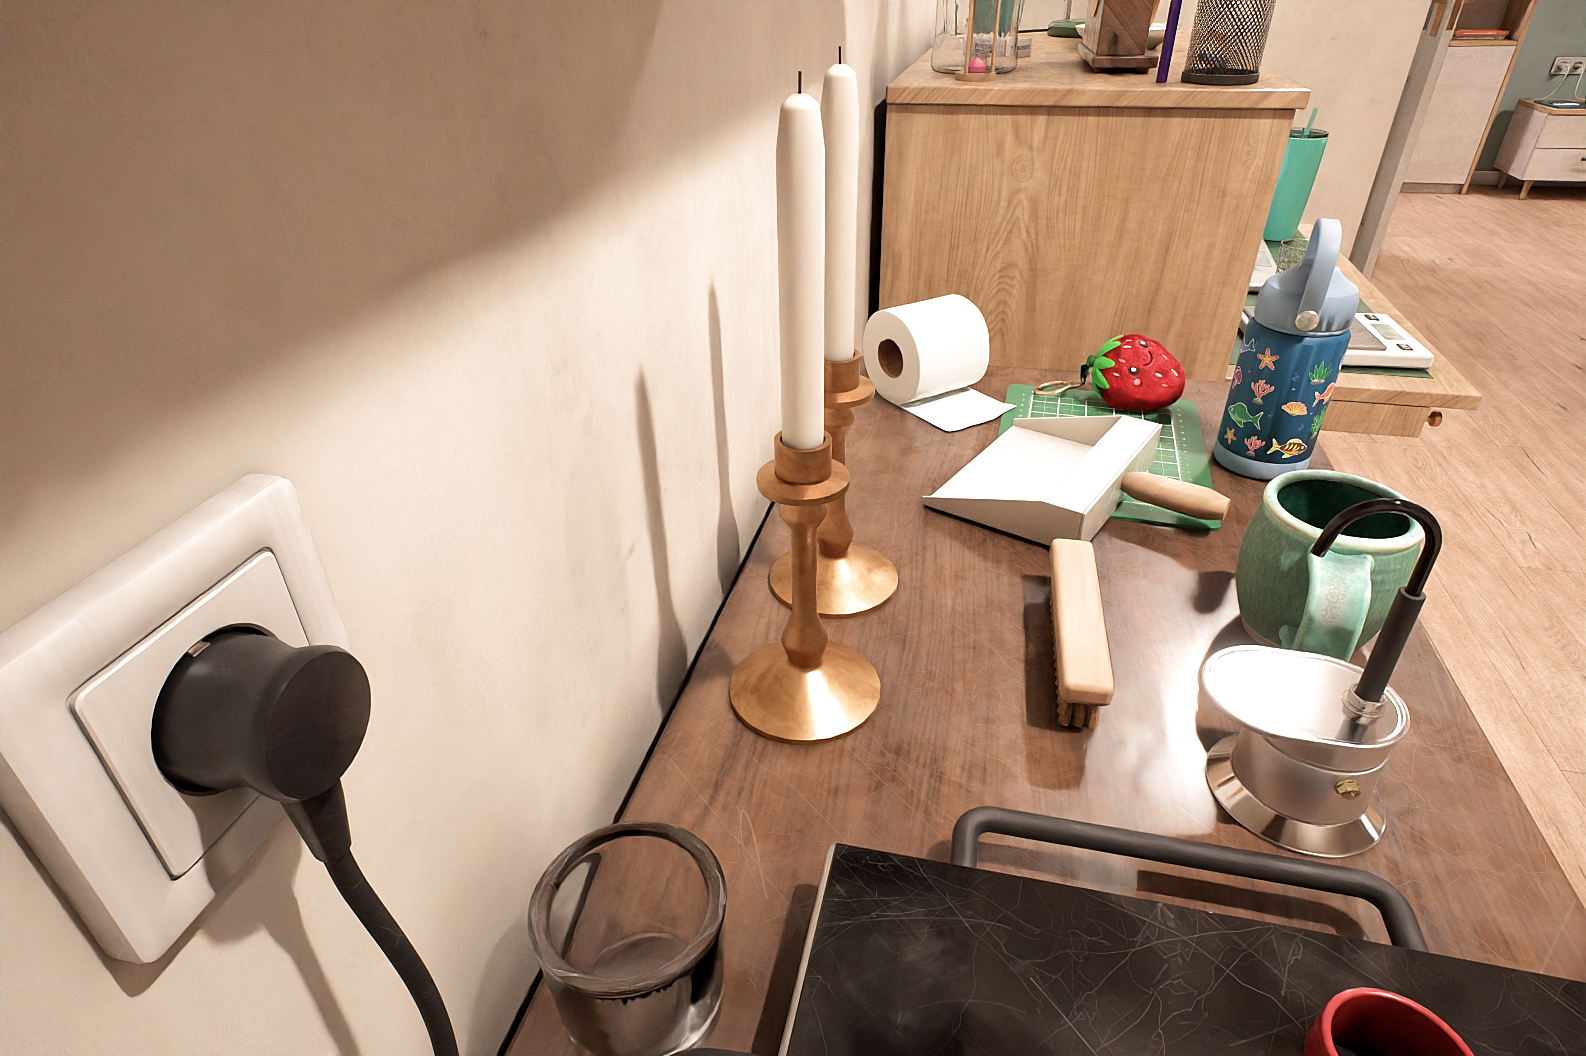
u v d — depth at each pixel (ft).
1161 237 3.562
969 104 3.446
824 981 1.133
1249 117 3.287
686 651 1.963
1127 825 1.490
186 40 0.649
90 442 0.612
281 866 0.832
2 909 0.591
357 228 0.836
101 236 0.604
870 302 4.082
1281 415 2.339
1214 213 3.476
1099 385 2.782
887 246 3.819
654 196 1.510
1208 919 1.199
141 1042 0.707
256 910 0.808
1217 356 3.753
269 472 0.765
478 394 1.060
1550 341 10.704
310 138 0.770
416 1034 1.086
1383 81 10.053
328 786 0.707
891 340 2.881
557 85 1.160
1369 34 9.865
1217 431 2.703
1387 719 1.396
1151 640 1.888
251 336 0.732
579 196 1.251
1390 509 1.245
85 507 0.613
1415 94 11.193
